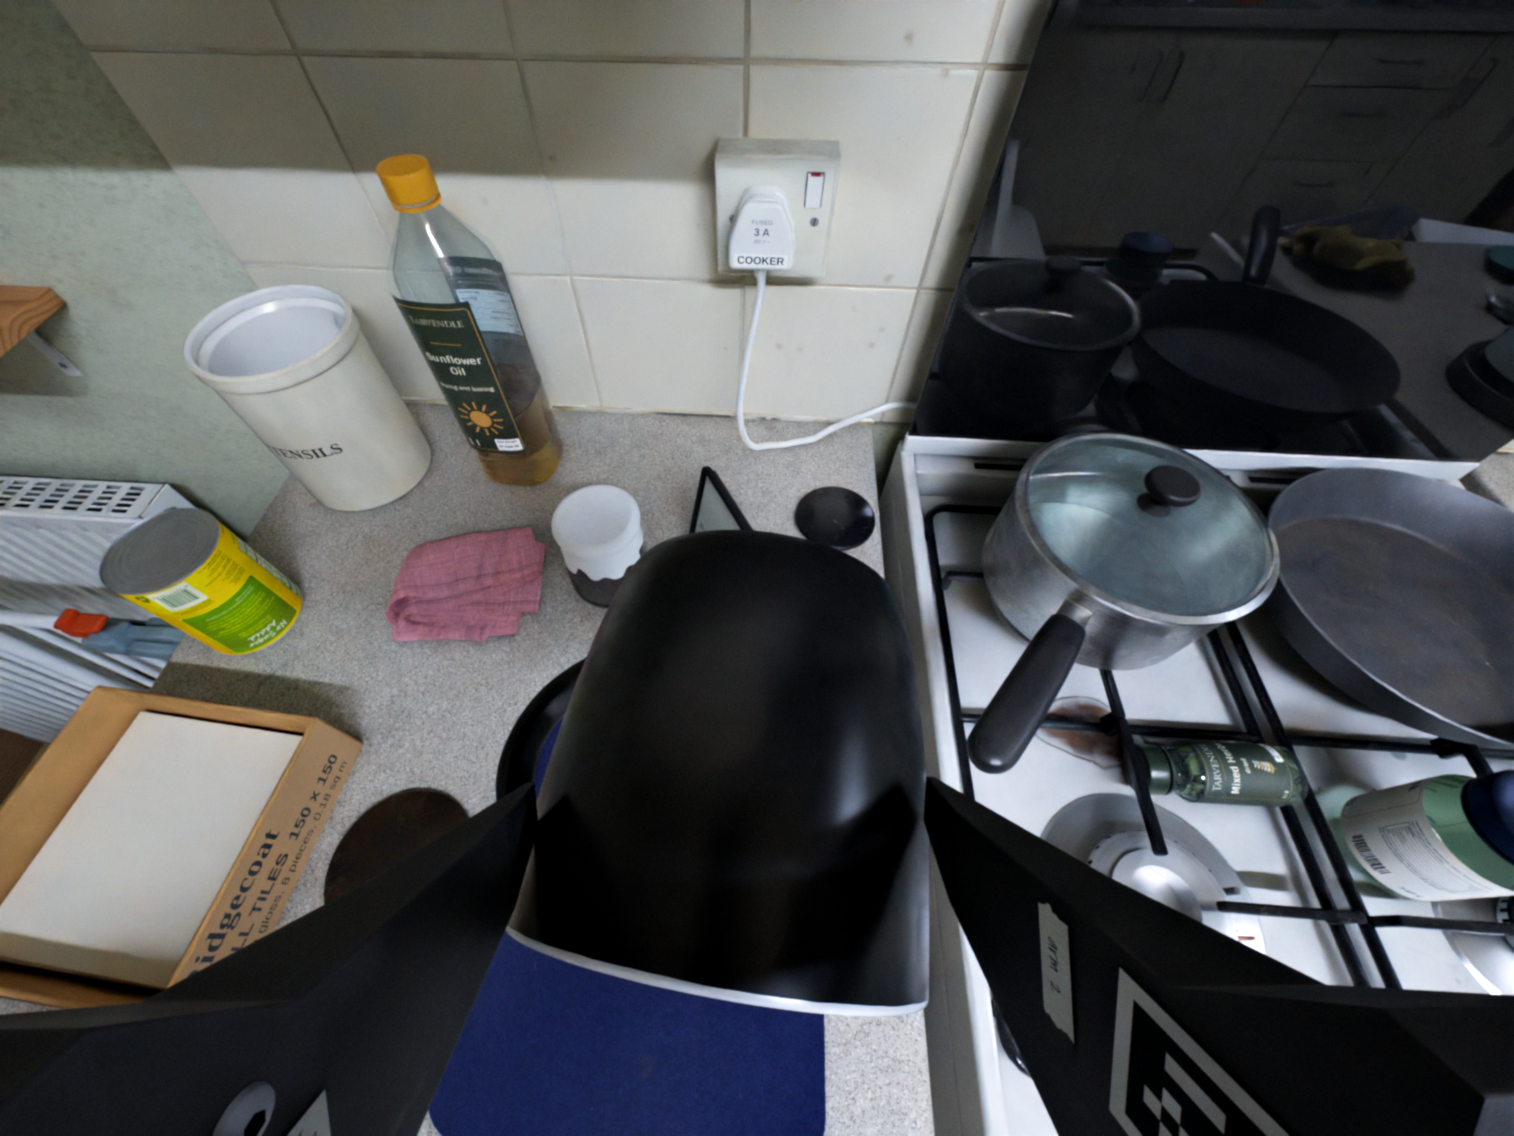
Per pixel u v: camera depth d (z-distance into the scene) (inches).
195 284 21.96
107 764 16.05
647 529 21.78
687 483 23.02
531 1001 13.89
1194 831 17.29
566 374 23.85
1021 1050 3.40
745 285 20.10
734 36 14.62
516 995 13.95
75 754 15.59
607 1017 13.71
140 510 29.78
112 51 15.84
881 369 22.55
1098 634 17.07
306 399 18.12
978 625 21.19
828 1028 13.71
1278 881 16.66
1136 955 2.58
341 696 18.24
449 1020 3.41
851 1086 13.14
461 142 17.03
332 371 18.21
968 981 14.13
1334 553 20.85
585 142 16.81
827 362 22.46
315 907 15.10
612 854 3.95
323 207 18.90
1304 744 18.25
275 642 19.26
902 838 4.36
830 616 4.83
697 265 19.62
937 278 19.41
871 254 18.89
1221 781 16.54
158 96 16.62
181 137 17.47
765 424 24.82
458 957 3.49
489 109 16.30
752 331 19.56
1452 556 20.76
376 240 19.70
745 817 3.91
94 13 15.15
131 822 15.23
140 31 15.39
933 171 16.79
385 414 20.57
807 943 3.67
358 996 2.71
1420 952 15.72
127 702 16.67
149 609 16.46
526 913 4.18
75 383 26.70
